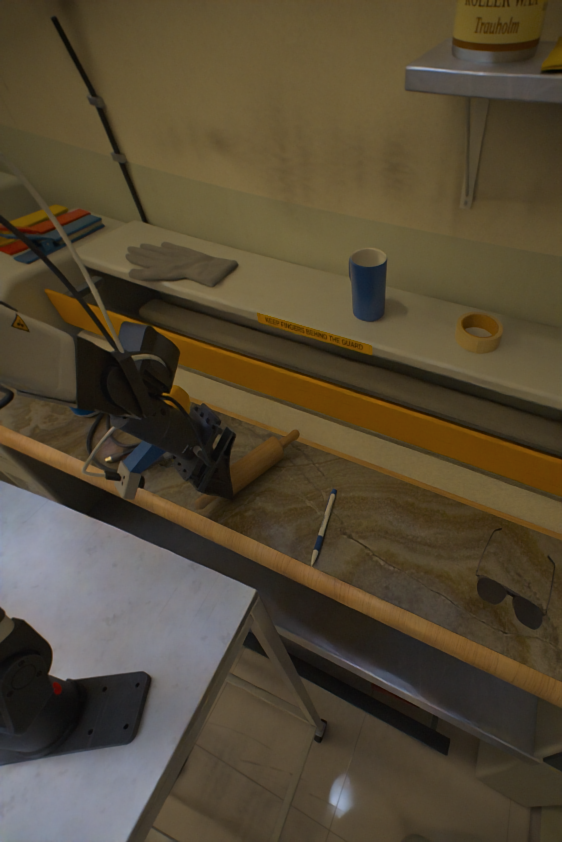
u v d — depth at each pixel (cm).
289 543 60.2
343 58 66.0
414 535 61.3
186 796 124.8
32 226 93.5
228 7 68.7
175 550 104.9
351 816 122.2
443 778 128.1
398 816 122.3
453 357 70.6
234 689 142.8
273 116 75.8
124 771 40.5
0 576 52.9
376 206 78.3
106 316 37.5
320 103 71.2
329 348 102.8
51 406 77.5
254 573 101.3
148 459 50.2
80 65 84.8
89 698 43.4
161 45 76.9
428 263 81.5
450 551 59.7
